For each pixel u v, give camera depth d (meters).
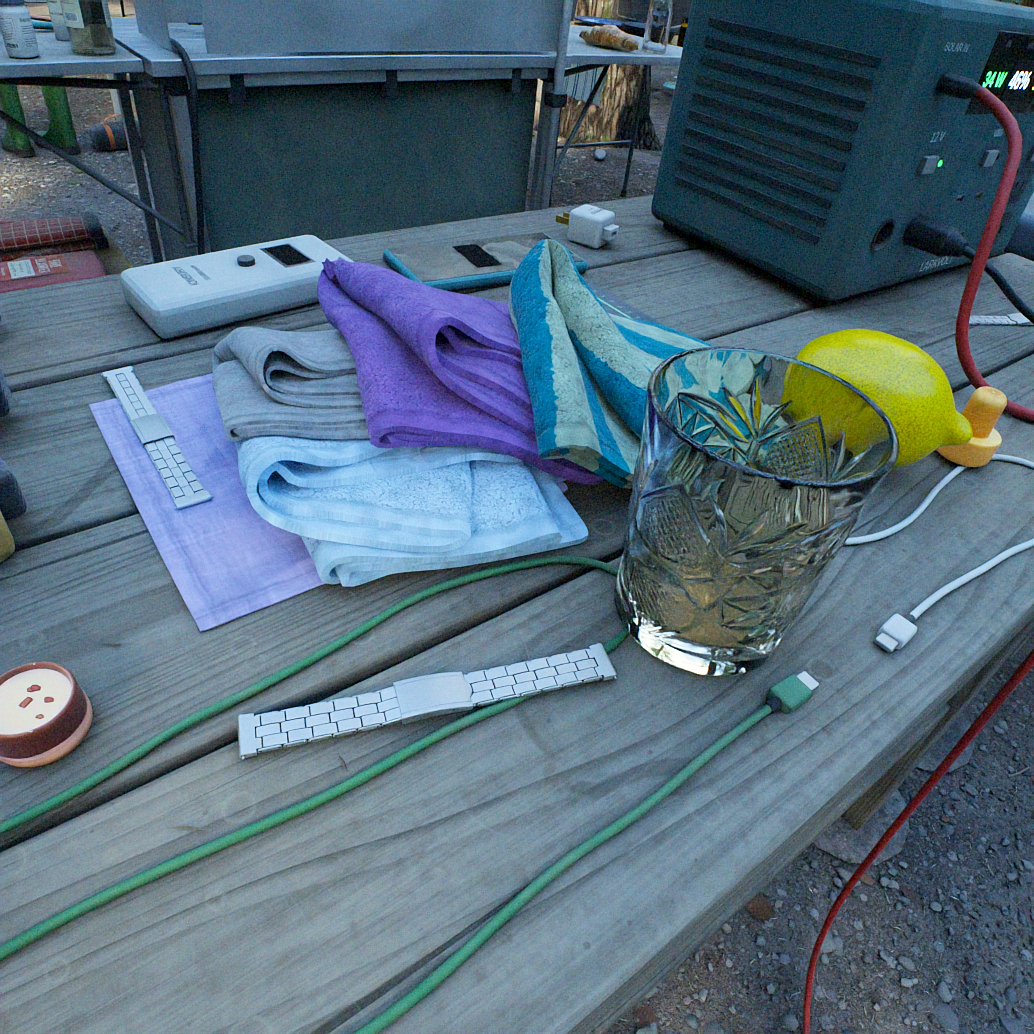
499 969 0.201
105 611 0.282
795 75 0.533
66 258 1.360
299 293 0.487
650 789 0.249
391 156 1.489
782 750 0.266
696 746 0.264
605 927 0.213
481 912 0.213
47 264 1.331
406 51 1.379
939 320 0.606
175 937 0.198
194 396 0.400
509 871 0.223
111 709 0.250
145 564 0.304
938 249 0.566
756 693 0.285
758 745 0.267
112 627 0.277
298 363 0.345
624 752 0.259
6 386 0.357
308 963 0.197
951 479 0.415
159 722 0.249
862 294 0.643
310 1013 0.188
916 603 0.335
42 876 0.205
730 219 0.623
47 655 0.264
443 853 0.225
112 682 0.258
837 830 1.091
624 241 0.666
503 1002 0.195
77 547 0.307
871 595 0.336
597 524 0.355
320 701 0.264
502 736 0.259
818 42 0.510
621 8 2.854
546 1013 0.194
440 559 0.307
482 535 0.318
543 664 0.279
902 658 0.307
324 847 0.222
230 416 0.314
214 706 0.252
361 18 1.266
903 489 0.405
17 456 0.348
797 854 0.725
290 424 0.319
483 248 0.588
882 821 1.109
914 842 1.098
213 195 1.323
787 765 0.262
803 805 0.250
